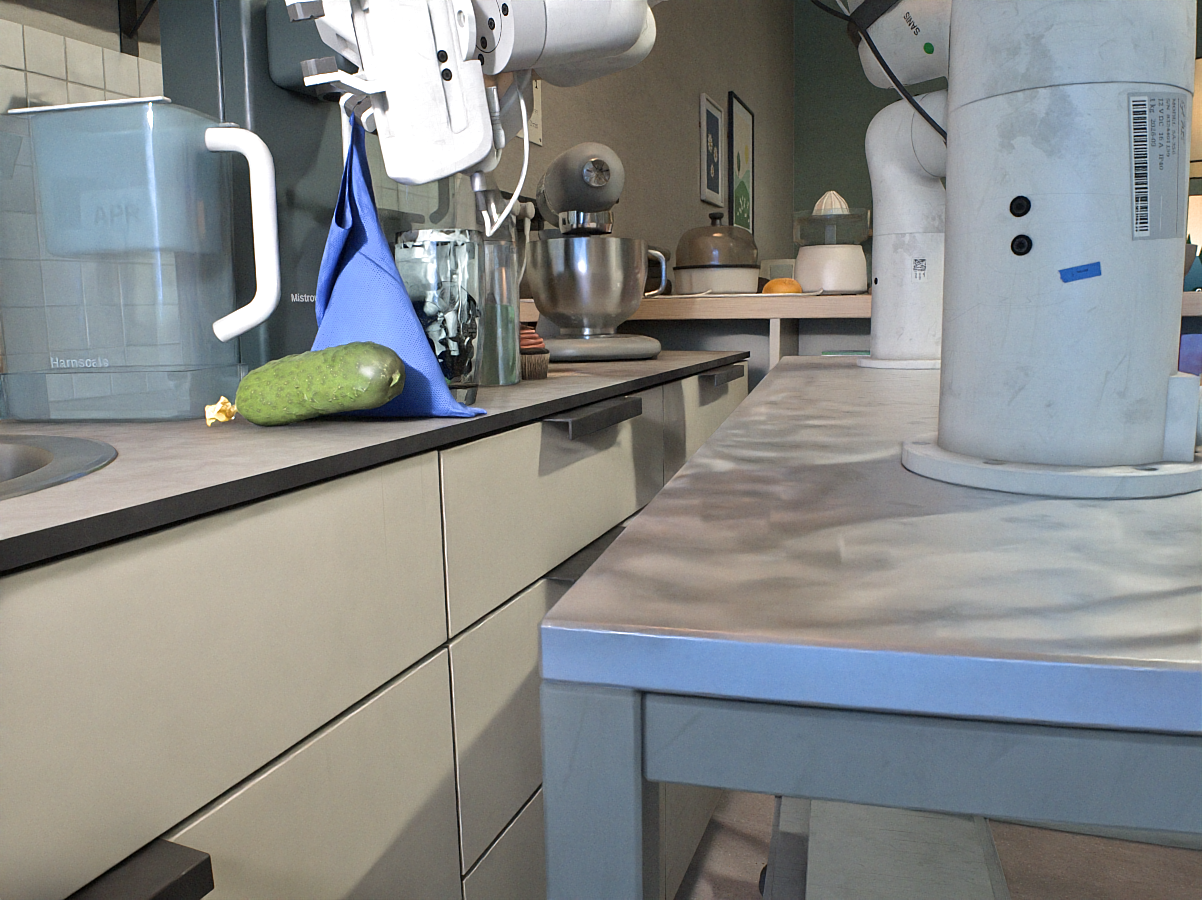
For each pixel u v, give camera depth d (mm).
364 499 542
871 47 934
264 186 679
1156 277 323
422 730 614
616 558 257
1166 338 331
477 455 676
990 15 336
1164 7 310
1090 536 269
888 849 1045
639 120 2774
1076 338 327
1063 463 335
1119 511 300
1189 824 176
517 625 753
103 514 362
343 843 532
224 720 436
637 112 2753
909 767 190
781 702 195
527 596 770
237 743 445
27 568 336
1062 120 318
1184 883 1414
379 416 683
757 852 1557
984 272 347
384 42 547
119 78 995
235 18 795
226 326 699
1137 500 316
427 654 632
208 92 823
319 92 815
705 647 197
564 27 607
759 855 1548
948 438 376
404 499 584
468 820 682
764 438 486
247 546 449
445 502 634
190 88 833
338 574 520
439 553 628
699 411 1311
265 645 463
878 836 1073
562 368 1227
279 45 796
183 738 411
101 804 368
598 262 1328
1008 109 330
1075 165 318
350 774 537
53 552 341
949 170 368
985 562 245
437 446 648
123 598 378
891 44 922
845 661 189
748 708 198
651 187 2913
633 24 645
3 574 328
